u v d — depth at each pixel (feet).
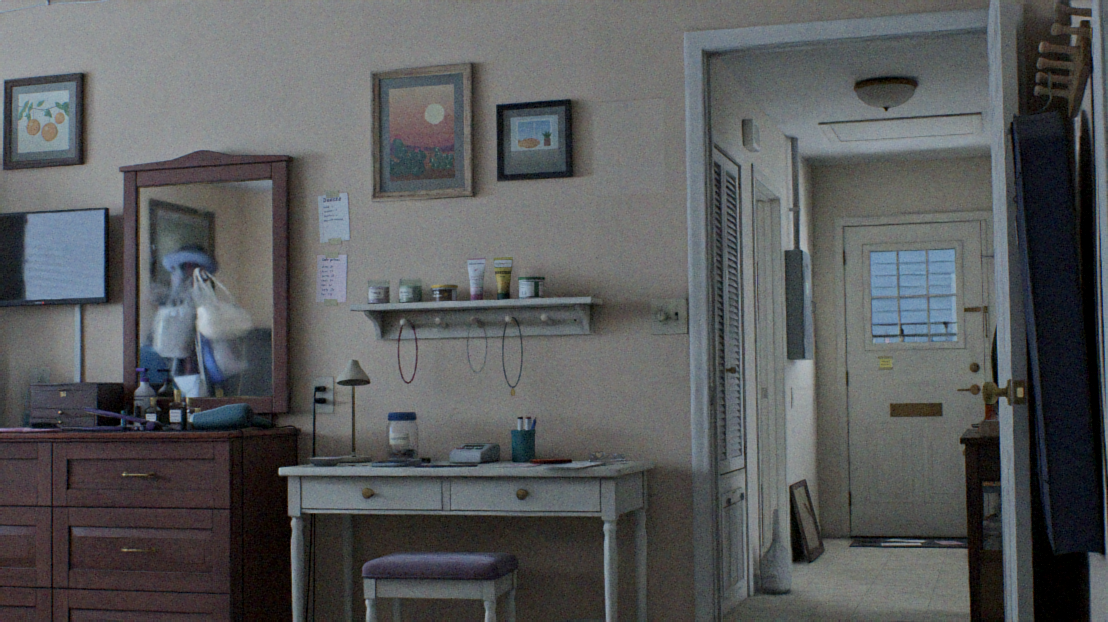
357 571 16.039
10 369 17.447
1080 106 10.582
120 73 17.198
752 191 24.047
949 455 30.863
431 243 15.967
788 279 27.520
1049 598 13.973
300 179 16.457
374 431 16.057
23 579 15.431
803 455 29.367
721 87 21.683
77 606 15.226
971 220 30.959
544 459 14.758
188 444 14.937
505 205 15.742
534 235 15.632
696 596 14.907
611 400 15.306
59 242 17.015
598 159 15.467
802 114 25.972
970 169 31.013
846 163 31.674
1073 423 9.433
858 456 31.414
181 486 14.971
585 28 15.576
